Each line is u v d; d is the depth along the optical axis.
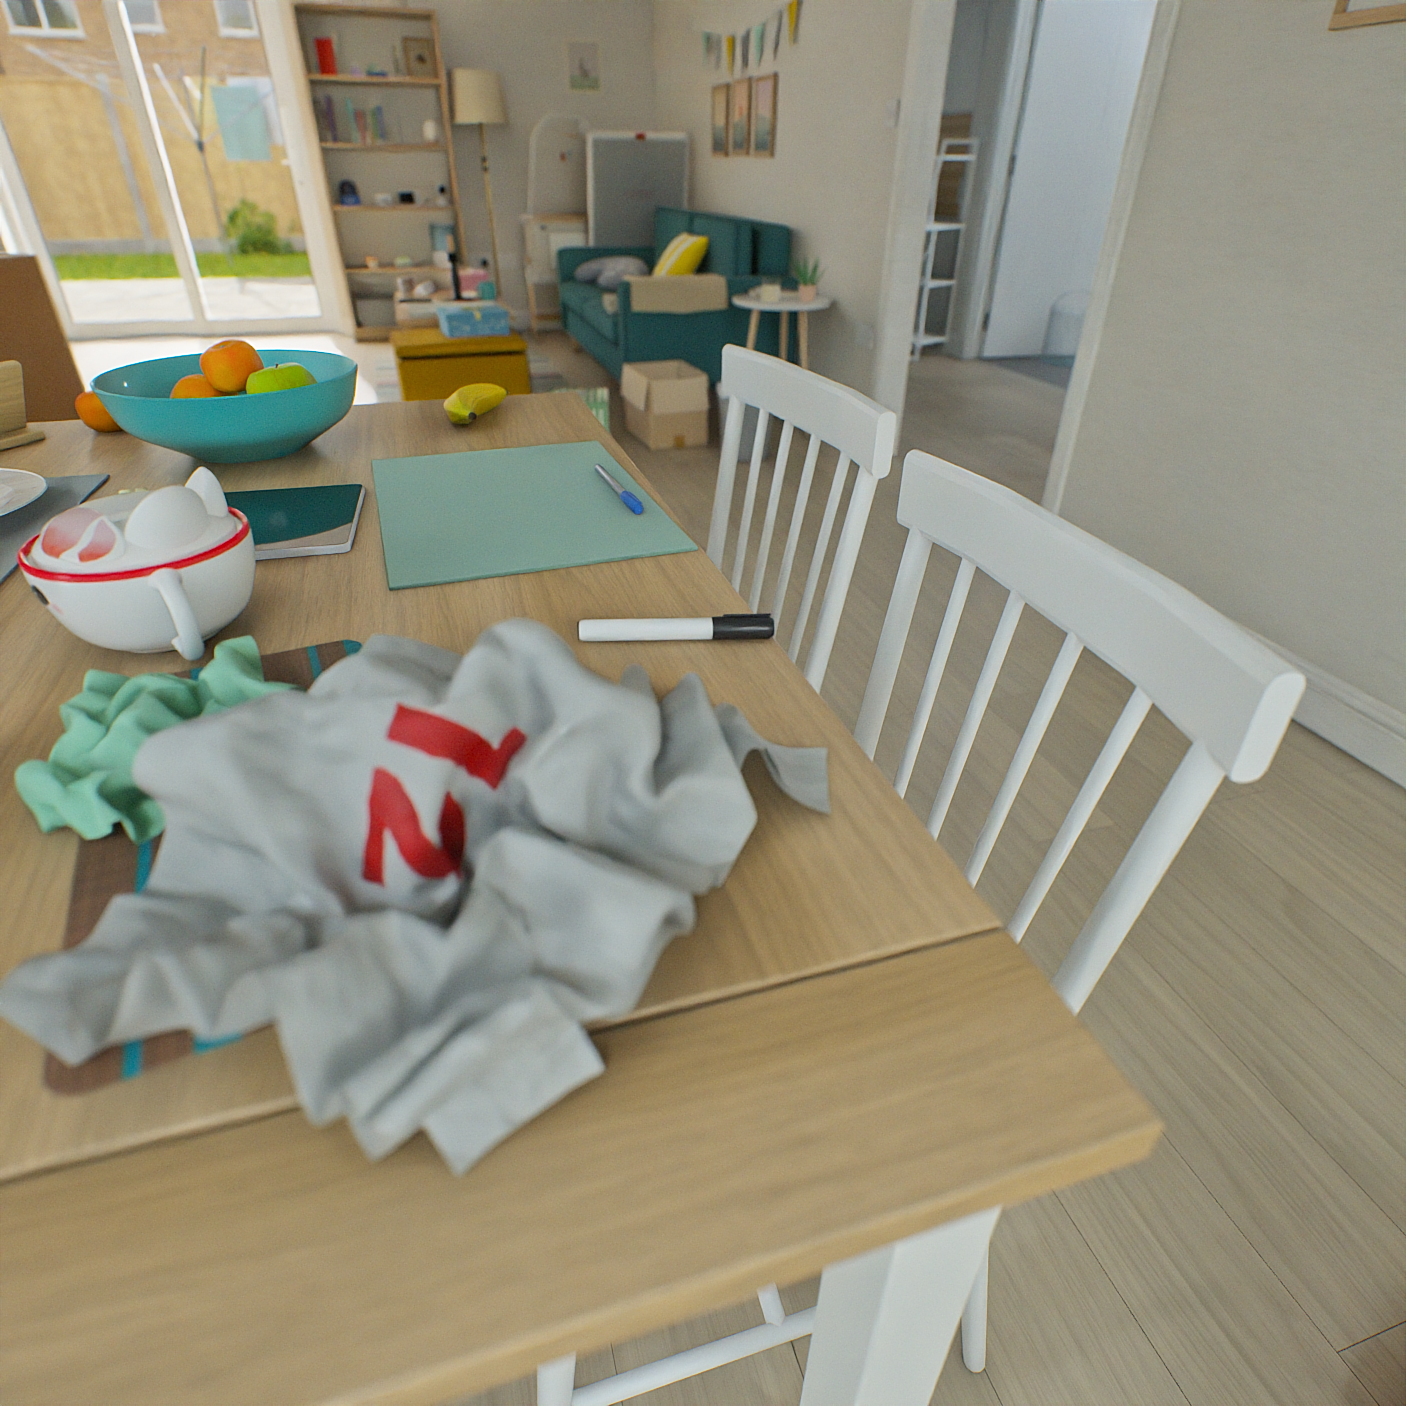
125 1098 0.308
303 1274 0.260
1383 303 1.620
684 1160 0.291
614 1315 0.254
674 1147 0.295
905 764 0.793
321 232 5.695
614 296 4.129
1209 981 1.290
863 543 2.771
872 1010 0.344
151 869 0.406
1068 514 2.526
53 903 0.388
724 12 4.391
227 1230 0.271
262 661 0.574
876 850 0.424
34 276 2.225
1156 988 1.278
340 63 5.066
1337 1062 1.175
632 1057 0.325
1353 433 1.709
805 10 3.578
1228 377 1.955
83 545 0.527
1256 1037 1.207
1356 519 1.729
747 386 1.143
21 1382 0.237
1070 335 5.155
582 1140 0.297
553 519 0.802
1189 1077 1.153
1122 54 4.703
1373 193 1.607
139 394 0.983
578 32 5.436
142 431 0.877
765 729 0.514
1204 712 0.470
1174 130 1.992
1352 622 1.768
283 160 5.423
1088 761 1.765
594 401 3.517
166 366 1.015
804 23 3.603
